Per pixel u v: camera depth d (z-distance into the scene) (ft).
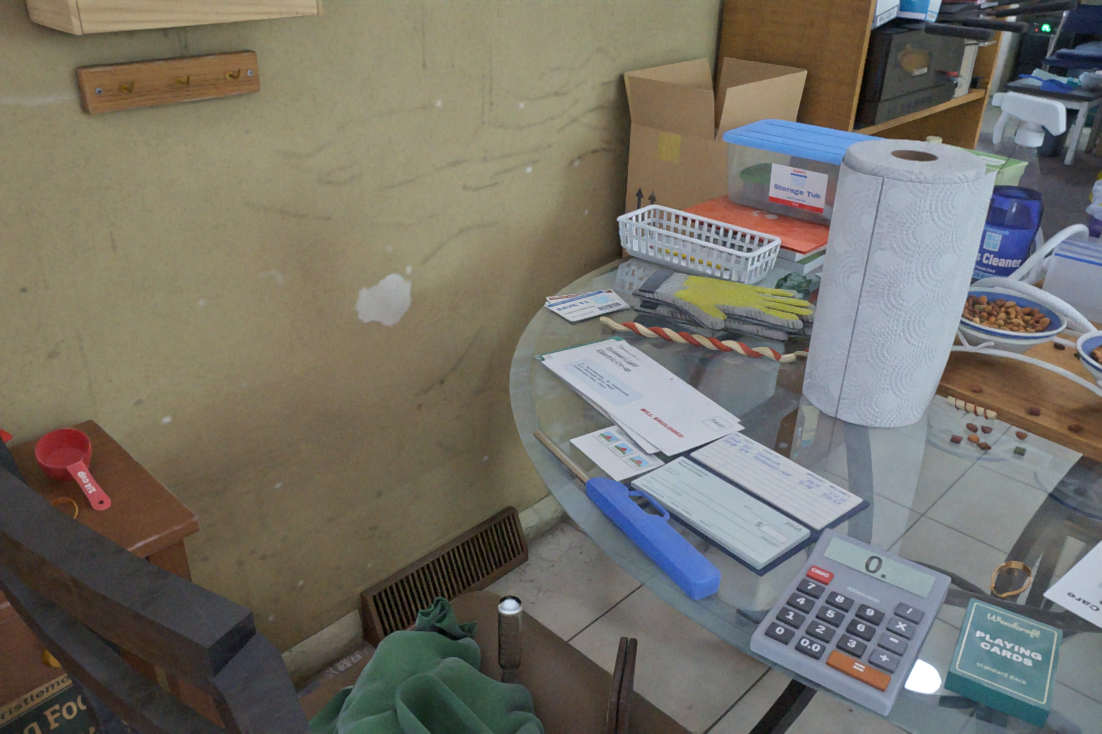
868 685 2.076
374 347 4.771
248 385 4.279
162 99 3.475
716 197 5.286
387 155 4.406
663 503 2.719
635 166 5.537
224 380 4.174
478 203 4.961
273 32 3.769
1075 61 16.816
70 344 3.601
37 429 3.622
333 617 5.257
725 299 3.866
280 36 3.797
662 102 5.195
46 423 3.640
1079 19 17.482
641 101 5.301
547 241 5.489
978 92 6.992
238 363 4.198
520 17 4.720
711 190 5.221
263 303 4.184
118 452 3.448
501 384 5.638
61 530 1.141
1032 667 2.115
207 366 4.085
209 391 4.137
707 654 5.486
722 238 4.551
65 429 3.308
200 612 1.018
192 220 3.794
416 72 4.362
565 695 3.209
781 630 2.212
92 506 3.129
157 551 3.095
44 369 3.561
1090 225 4.131
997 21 5.659
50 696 3.575
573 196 5.520
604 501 2.675
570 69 5.123
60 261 3.464
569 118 5.256
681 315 3.873
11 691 2.879
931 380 3.171
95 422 3.638
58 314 3.527
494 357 5.501
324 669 5.296
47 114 3.256
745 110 5.175
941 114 7.383
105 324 3.676
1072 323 3.816
